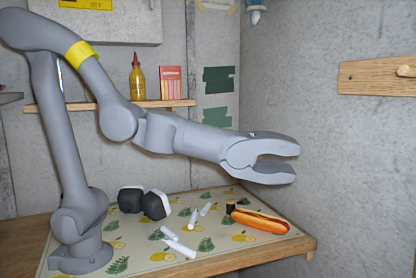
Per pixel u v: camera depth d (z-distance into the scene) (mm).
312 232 680
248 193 925
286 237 668
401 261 484
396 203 479
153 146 498
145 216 783
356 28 520
